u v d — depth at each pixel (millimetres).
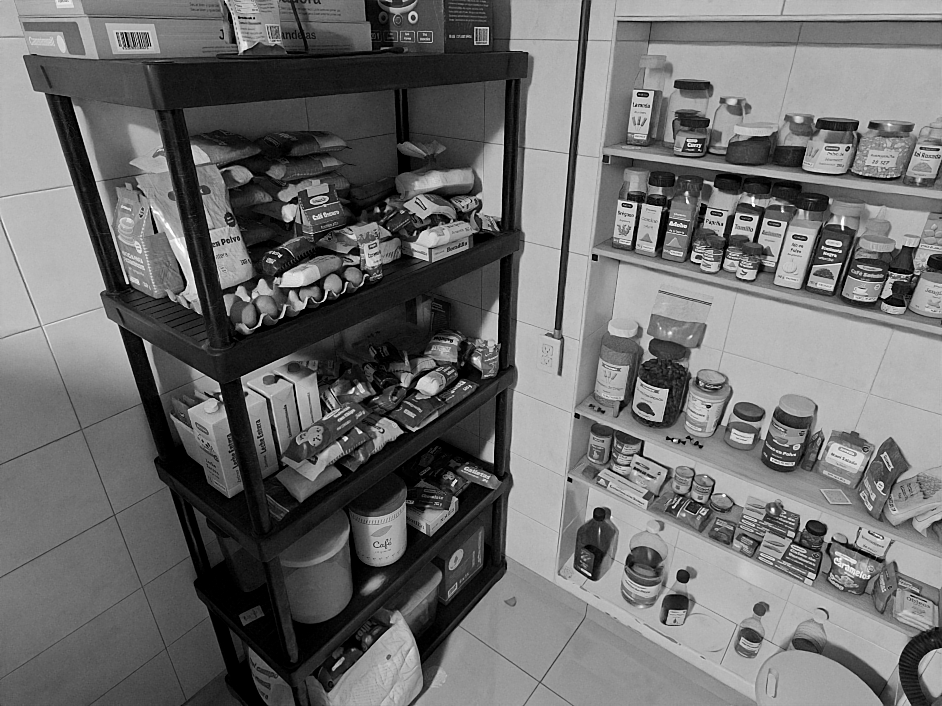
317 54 997
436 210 1492
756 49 1308
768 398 1593
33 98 1043
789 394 1501
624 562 2159
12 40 997
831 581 1507
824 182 1158
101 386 1288
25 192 1075
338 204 1346
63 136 1045
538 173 1548
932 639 1322
